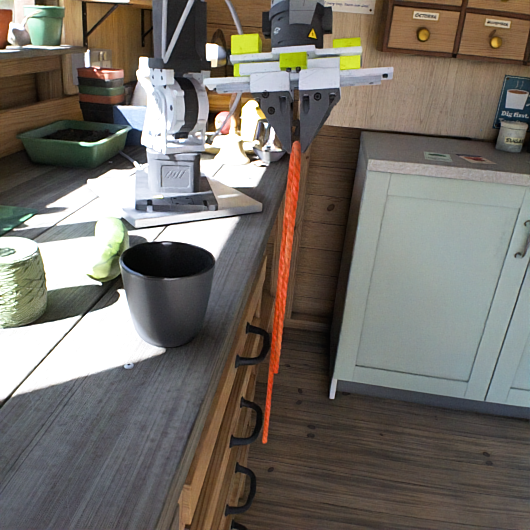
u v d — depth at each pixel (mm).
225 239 741
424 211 1495
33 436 367
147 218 755
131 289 445
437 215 1495
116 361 455
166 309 445
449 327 1634
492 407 1803
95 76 1219
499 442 1684
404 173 1430
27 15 1111
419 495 1462
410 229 1522
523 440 1698
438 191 1459
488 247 1513
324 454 1578
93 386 422
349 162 1985
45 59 1204
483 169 1399
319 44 548
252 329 867
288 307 2199
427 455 1609
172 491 340
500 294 1558
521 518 1401
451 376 1704
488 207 1466
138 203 781
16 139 1102
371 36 1727
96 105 1246
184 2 742
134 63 1717
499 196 1442
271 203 918
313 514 1378
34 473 337
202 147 845
